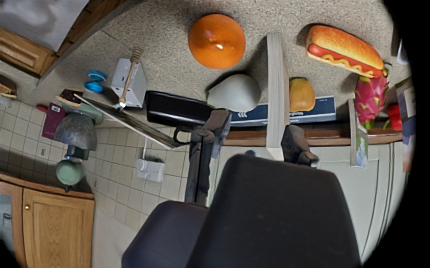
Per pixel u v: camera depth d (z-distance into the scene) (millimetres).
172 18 278
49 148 1216
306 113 435
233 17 256
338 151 539
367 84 243
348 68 226
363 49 189
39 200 866
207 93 476
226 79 395
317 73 335
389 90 287
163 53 378
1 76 571
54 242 877
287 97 287
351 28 197
